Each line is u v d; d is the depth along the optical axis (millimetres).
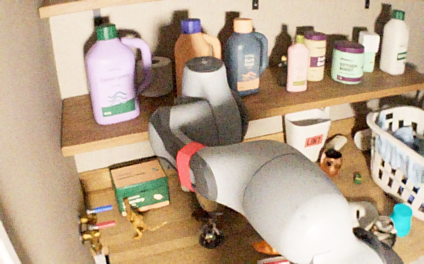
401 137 1413
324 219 349
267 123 1559
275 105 1104
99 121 1003
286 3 1328
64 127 1004
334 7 1408
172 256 1099
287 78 1194
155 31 1211
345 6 1424
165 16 1198
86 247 1014
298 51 1127
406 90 1272
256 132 1561
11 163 385
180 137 567
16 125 445
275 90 1207
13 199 362
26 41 598
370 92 1202
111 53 926
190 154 511
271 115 1092
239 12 1283
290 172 397
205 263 1073
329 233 350
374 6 1475
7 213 326
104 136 953
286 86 1209
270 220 380
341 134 1735
